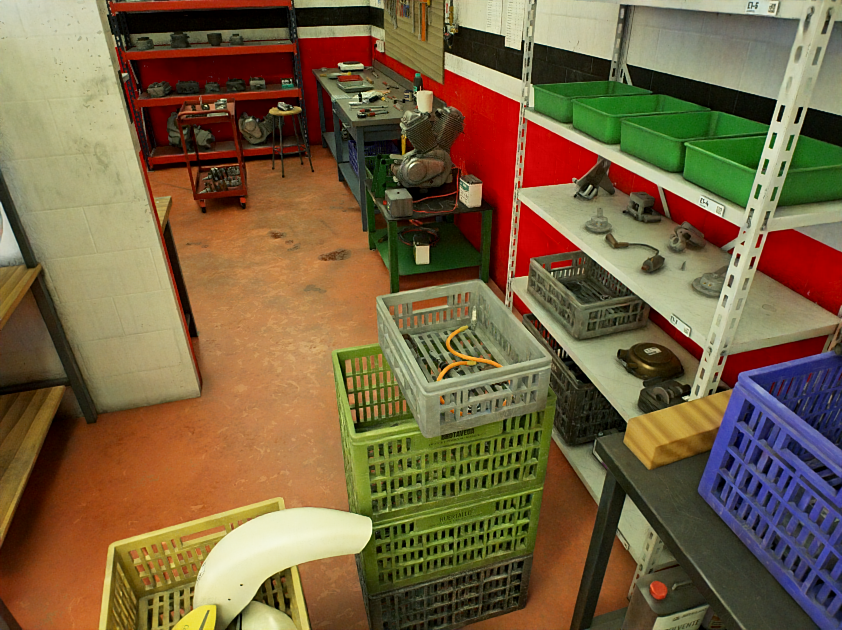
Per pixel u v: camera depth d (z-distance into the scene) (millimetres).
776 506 1016
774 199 1153
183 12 5666
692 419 1198
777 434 907
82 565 1931
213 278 3773
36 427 2145
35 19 1819
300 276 3787
